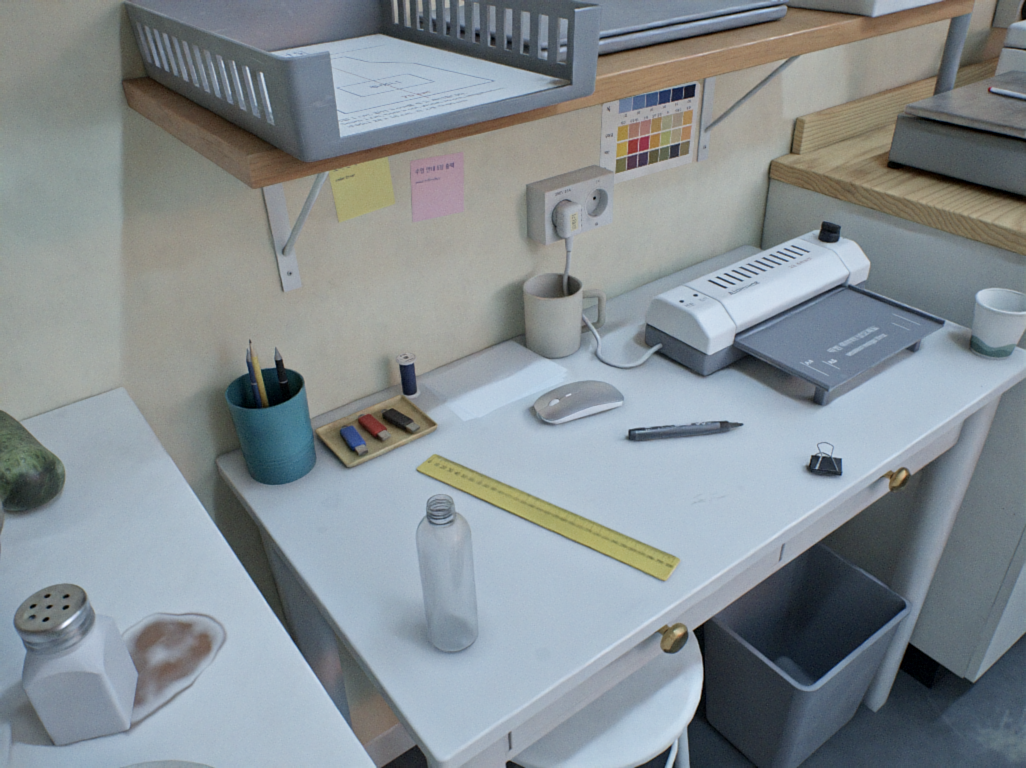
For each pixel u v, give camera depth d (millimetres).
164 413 918
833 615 1469
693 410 1021
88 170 769
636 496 890
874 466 918
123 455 767
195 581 630
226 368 940
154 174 805
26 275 775
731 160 1321
